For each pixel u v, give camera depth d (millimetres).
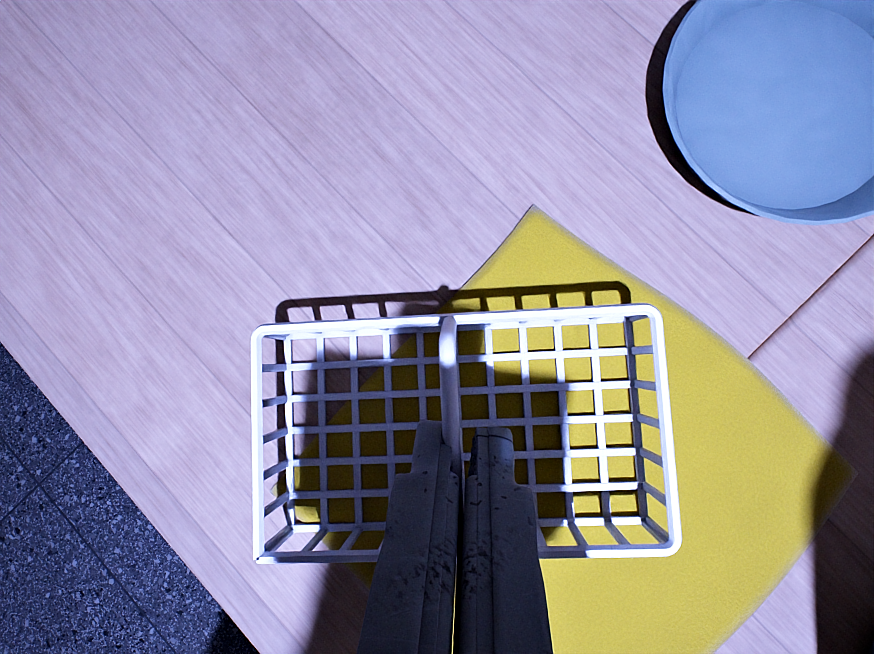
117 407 196
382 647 83
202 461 192
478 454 129
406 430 186
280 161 200
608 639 175
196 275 199
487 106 196
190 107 205
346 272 194
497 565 99
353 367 188
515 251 189
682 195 188
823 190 180
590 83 194
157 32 209
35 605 1086
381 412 187
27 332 202
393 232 194
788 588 174
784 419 177
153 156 204
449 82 198
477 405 186
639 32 194
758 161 183
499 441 134
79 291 202
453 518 111
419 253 193
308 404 191
